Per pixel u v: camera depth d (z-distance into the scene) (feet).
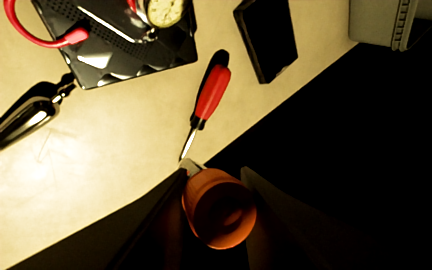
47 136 0.676
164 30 0.593
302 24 1.085
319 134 7.742
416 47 9.165
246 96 1.101
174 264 0.166
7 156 0.641
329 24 1.207
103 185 0.873
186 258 6.516
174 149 0.996
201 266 7.361
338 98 7.242
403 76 8.845
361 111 9.045
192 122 0.926
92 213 0.906
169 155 0.996
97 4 0.485
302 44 1.157
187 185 0.182
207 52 0.856
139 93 0.778
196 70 0.866
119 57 0.561
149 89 0.792
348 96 7.617
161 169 1.008
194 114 0.966
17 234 0.768
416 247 6.235
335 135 8.660
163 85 0.816
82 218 0.890
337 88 6.865
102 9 0.495
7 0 0.397
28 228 0.781
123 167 0.886
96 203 0.894
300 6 1.020
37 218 0.782
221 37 0.860
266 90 1.168
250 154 5.821
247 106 1.142
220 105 1.029
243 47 0.944
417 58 9.642
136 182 0.961
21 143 0.646
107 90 0.712
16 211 0.729
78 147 0.746
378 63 7.739
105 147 0.801
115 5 0.505
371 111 9.393
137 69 0.602
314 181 7.587
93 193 0.864
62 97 0.604
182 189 0.200
